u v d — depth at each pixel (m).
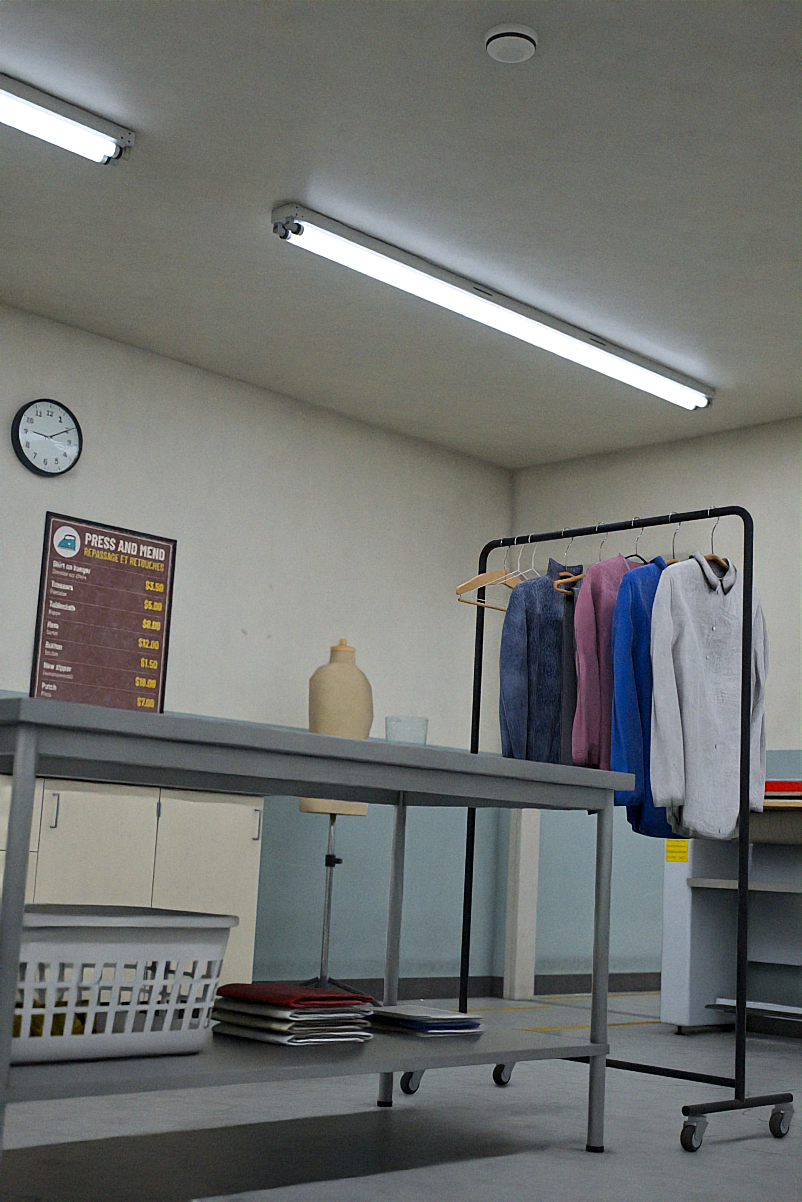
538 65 3.966
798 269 5.200
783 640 6.746
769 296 5.455
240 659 6.650
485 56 3.936
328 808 6.325
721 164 4.463
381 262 5.147
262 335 6.153
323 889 6.882
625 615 3.995
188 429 6.549
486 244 5.130
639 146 4.380
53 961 2.800
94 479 6.191
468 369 6.440
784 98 4.067
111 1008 2.890
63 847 5.291
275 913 6.676
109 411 6.269
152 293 5.751
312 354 6.354
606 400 6.764
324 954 6.368
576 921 8.116
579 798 3.634
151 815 5.559
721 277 5.305
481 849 7.639
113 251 5.363
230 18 3.821
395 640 7.328
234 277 5.546
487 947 7.613
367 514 7.263
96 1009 2.867
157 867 5.560
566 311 5.708
